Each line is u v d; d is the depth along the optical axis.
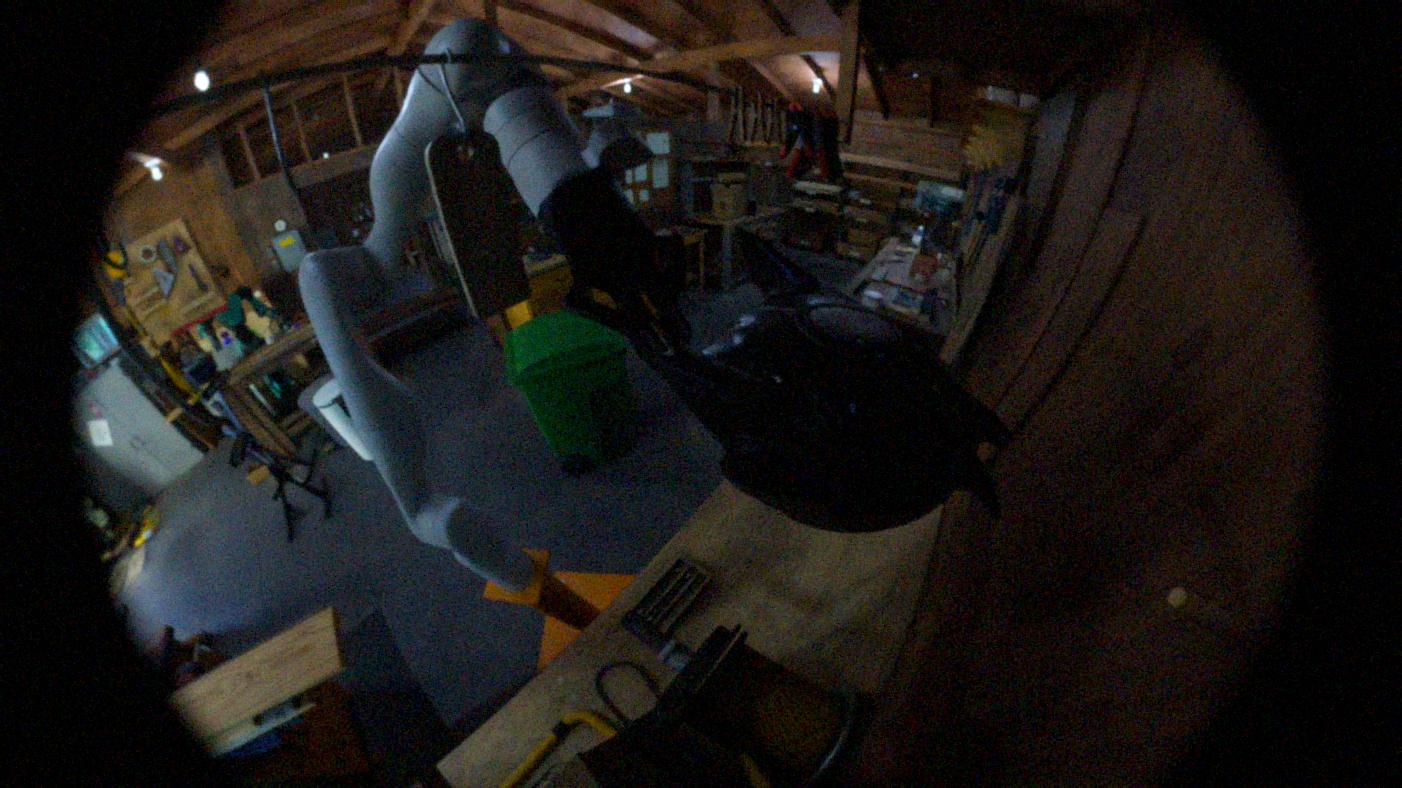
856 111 3.768
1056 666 0.146
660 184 2.976
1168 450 0.140
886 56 0.722
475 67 0.158
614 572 1.337
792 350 0.290
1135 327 0.220
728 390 0.304
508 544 0.577
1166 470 0.136
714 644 0.196
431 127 0.188
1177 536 0.103
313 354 2.691
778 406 0.288
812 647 0.463
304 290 0.230
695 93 4.246
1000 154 1.095
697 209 3.600
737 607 0.529
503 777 0.260
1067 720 0.099
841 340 0.278
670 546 0.628
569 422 1.523
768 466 0.322
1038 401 0.423
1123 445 0.201
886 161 3.878
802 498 0.329
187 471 1.241
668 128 2.684
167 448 1.044
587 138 2.144
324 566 1.097
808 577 0.570
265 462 1.058
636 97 4.502
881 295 1.505
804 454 0.295
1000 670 0.206
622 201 0.237
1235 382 0.084
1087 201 0.361
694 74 3.529
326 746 0.374
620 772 0.085
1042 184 0.562
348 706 0.623
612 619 0.506
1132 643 0.094
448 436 1.950
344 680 0.704
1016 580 0.279
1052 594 0.208
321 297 0.236
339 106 2.548
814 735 0.139
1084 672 0.117
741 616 0.516
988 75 0.614
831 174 0.572
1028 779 0.085
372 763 0.461
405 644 0.926
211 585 0.711
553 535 1.464
